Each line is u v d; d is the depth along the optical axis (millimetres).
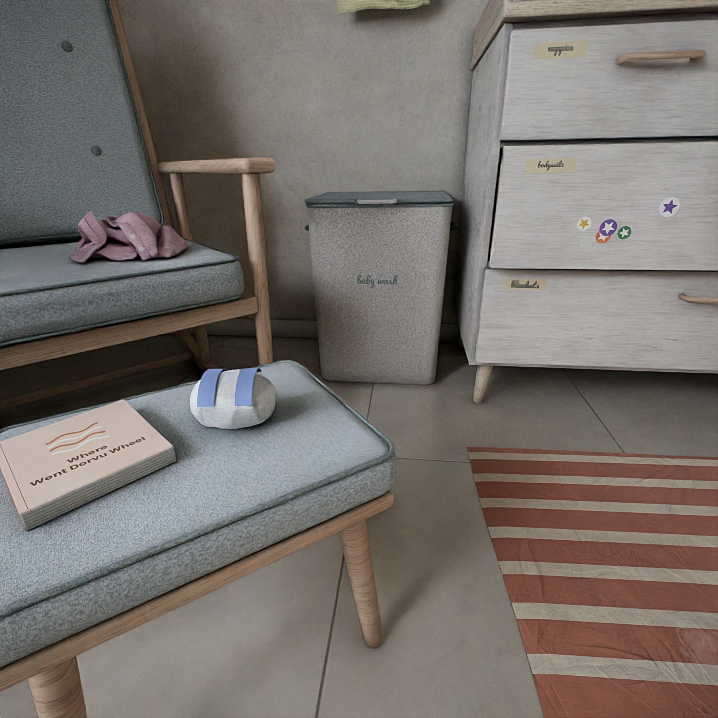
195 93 1379
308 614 642
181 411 531
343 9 1181
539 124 869
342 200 1094
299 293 1614
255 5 1265
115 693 549
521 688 547
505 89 854
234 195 1495
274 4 1259
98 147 1022
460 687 549
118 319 740
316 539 445
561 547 741
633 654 579
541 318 1031
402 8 1169
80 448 430
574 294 999
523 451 992
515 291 1012
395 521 806
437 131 1342
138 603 352
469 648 593
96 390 1303
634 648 586
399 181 1414
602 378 1324
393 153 1382
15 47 921
